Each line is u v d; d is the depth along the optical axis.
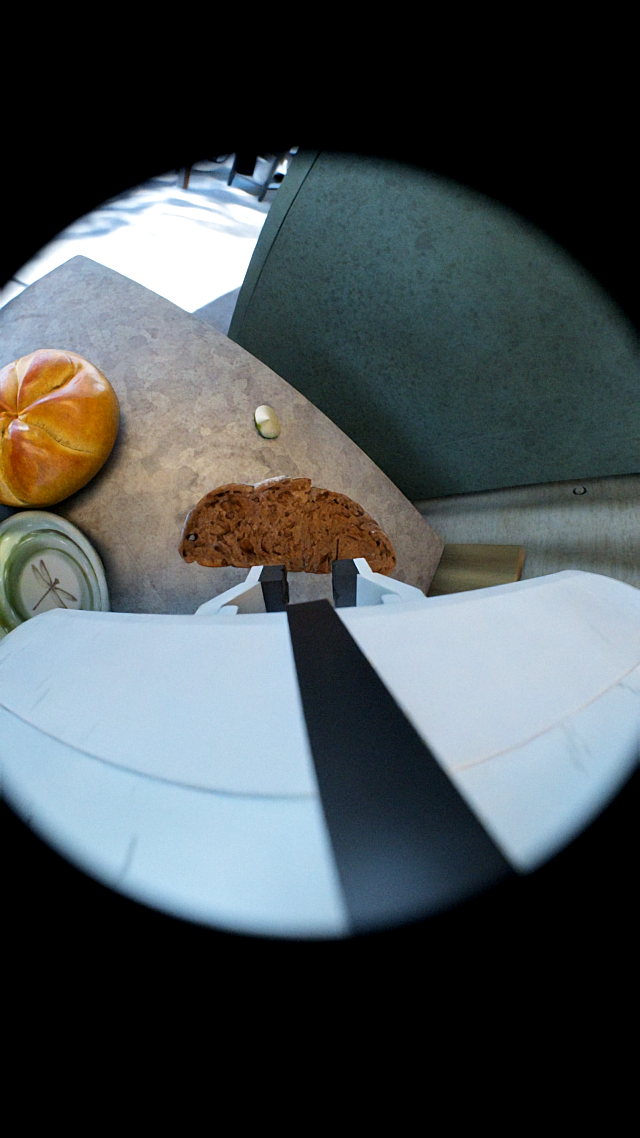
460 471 0.284
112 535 0.119
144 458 0.126
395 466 0.355
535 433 0.169
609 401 0.089
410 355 0.183
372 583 0.077
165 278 0.711
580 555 0.149
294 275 0.147
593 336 0.064
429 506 0.395
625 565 0.103
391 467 0.362
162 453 0.131
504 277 0.076
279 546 0.158
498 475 0.248
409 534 0.238
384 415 0.275
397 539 0.229
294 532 0.162
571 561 0.153
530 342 0.105
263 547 0.154
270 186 0.725
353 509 0.186
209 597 0.149
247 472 0.159
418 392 0.218
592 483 0.161
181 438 0.136
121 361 0.110
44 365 0.060
